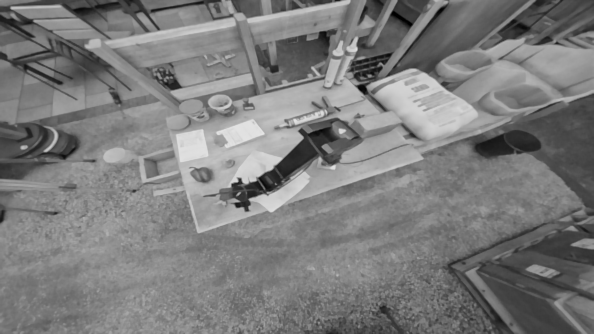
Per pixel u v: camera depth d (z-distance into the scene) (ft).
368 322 3.397
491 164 4.794
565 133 5.193
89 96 6.006
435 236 4.044
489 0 2.565
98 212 4.332
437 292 3.603
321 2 6.902
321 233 4.088
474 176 4.650
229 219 1.934
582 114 5.479
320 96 2.696
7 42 4.161
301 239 4.037
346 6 2.045
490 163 4.807
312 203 4.391
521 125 5.330
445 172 4.698
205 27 1.843
